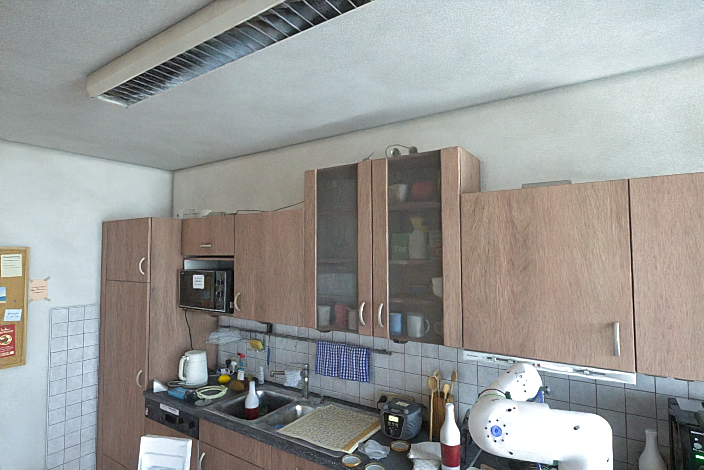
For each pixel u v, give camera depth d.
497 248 1.572
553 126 1.781
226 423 2.077
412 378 2.119
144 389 2.580
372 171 1.922
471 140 1.992
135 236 2.720
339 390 2.389
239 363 2.640
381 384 2.225
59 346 2.756
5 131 2.361
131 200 3.212
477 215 1.622
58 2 1.156
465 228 1.649
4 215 2.532
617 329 1.320
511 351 1.527
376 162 1.910
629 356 1.316
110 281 2.901
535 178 1.815
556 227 1.455
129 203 3.198
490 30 1.313
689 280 1.237
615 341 1.314
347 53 1.460
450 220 1.687
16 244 2.579
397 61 1.523
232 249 2.496
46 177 2.729
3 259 2.513
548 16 1.237
